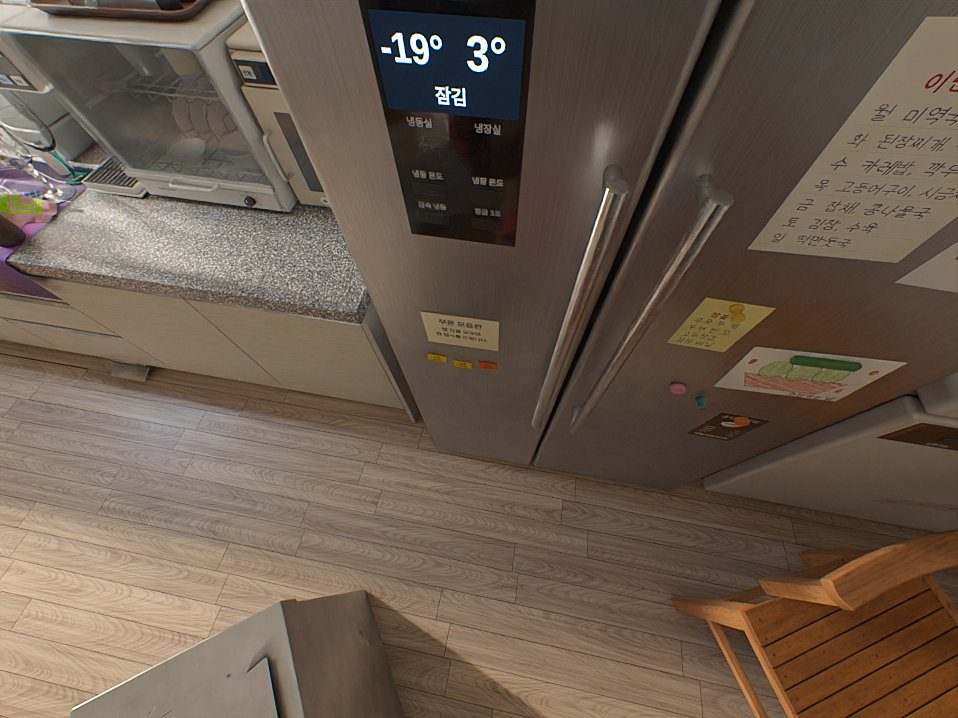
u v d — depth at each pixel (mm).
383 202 467
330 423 1617
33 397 1685
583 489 1476
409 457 1542
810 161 339
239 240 999
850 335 521
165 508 1448
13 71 808
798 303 487
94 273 942
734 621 974
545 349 697
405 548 1374
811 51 275
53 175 1140
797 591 882
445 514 1432
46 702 1169
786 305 494
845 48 271
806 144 328
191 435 1593
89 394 1691
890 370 570
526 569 1339
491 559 1355
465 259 528
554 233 460
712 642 1234
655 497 1460
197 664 690
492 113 350
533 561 1352
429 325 693
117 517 1433
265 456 1547
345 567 1345
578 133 354
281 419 1627
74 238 1005
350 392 1426
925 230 375
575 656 1217
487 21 292
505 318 635
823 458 977
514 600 1293
